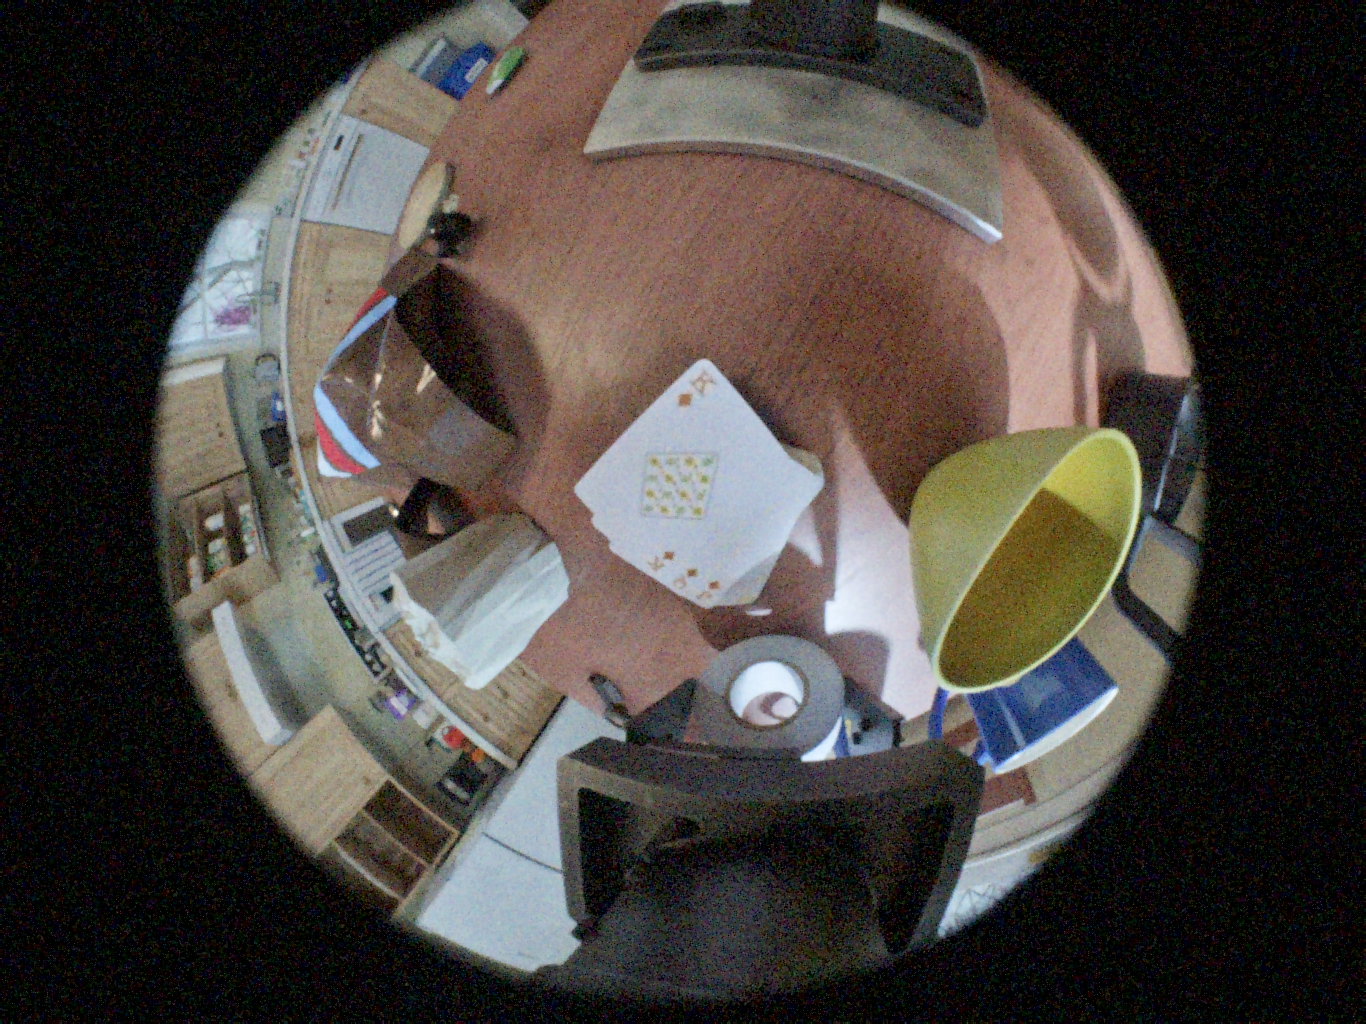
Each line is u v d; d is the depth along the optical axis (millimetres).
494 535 145
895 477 98
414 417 94
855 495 107
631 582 161
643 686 209
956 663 56
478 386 147
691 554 121
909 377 83
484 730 694
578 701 280
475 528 146
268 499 609
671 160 74
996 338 60
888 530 106
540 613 149
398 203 534
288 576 574
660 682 198
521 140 75
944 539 53
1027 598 51
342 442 123
